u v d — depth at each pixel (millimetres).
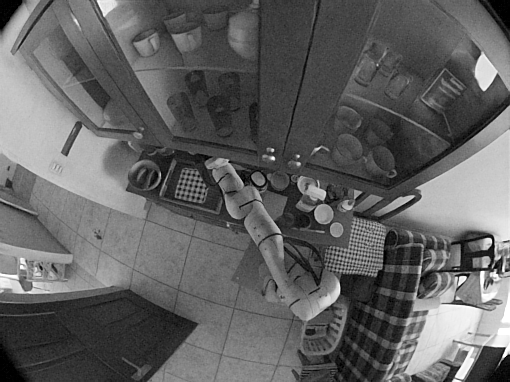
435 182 734
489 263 787
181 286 1573
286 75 235
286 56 203
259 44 197
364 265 1162
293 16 145
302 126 337
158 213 1792
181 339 1061
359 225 1229
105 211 1787
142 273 1593
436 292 906
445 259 943
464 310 1204
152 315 1257
